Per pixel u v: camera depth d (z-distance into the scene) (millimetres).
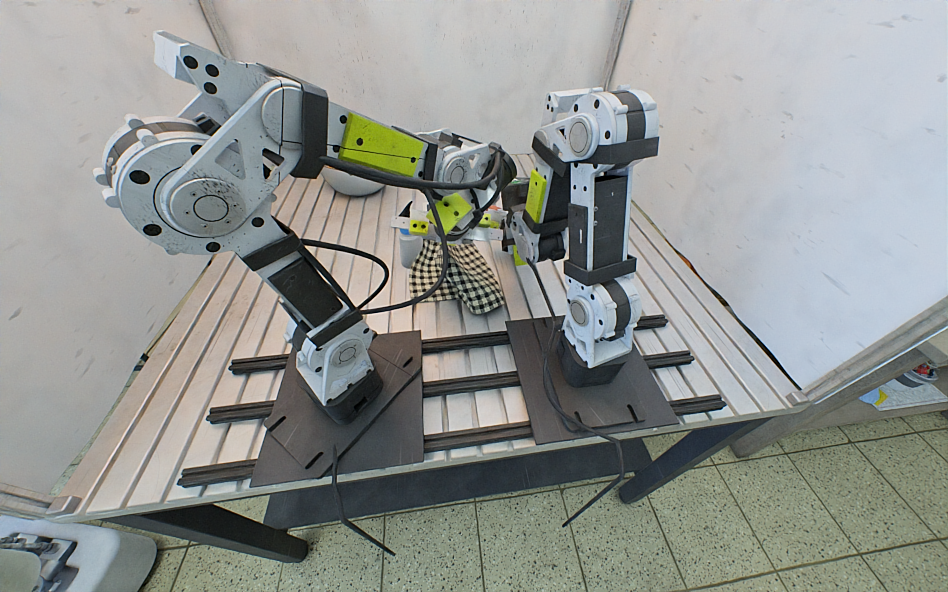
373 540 531
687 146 781
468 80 1035
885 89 439
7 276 412
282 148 238
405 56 970
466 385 538
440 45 963
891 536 1067
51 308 456
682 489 1148
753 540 1051
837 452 1248
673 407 523
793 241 566
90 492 438
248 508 1080
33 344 428
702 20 707
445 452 494
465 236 572
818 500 1134
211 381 554
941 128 392
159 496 436
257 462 444
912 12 406
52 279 461
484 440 478
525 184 591
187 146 205
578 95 407
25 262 432
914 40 409
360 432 466
